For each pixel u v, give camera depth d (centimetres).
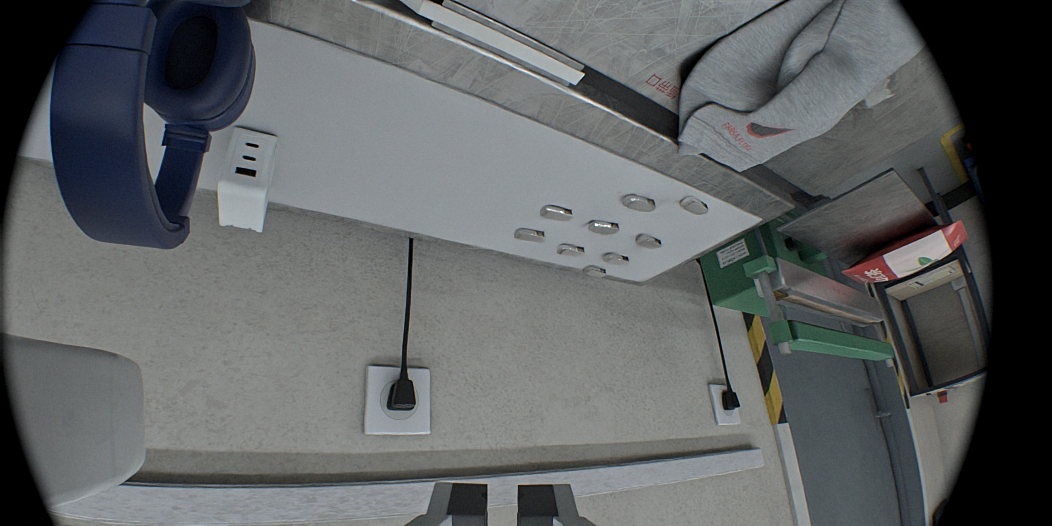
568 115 37.2
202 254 48.6
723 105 32.9
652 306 87.8
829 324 158.2
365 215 48.7
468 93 34.2
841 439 131.2
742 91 32.2
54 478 8.5
